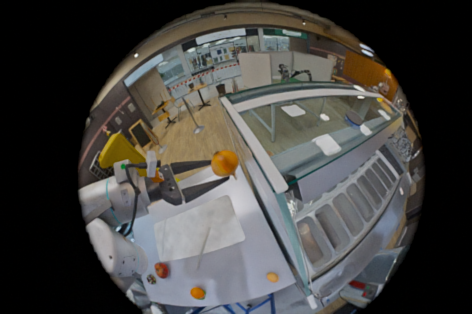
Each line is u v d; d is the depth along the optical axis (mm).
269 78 1148
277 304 893
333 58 3086
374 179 757
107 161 980
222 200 611
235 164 309
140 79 2210
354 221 654
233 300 349
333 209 683
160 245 501
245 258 460
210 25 1358
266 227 522
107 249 56
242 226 537
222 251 484
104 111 1447
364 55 2247
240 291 375
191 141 2480
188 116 3174
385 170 776
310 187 238
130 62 1010
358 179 817
